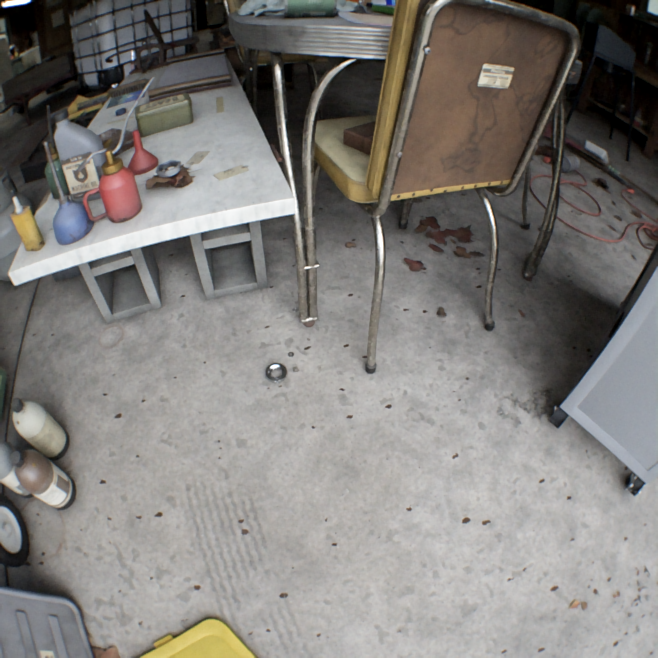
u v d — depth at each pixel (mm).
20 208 550
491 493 793
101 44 2589
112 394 918
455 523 749
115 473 775
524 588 633
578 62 740
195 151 873
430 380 999
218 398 938
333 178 854
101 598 562
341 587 655
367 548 714
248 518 745
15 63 4162
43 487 605
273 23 640
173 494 762
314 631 587
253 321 1110
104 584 587
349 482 813
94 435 832
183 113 982
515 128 694
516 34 496
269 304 1156
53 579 558
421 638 576
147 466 799
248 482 800
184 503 751
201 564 663
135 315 1107
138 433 853
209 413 908
